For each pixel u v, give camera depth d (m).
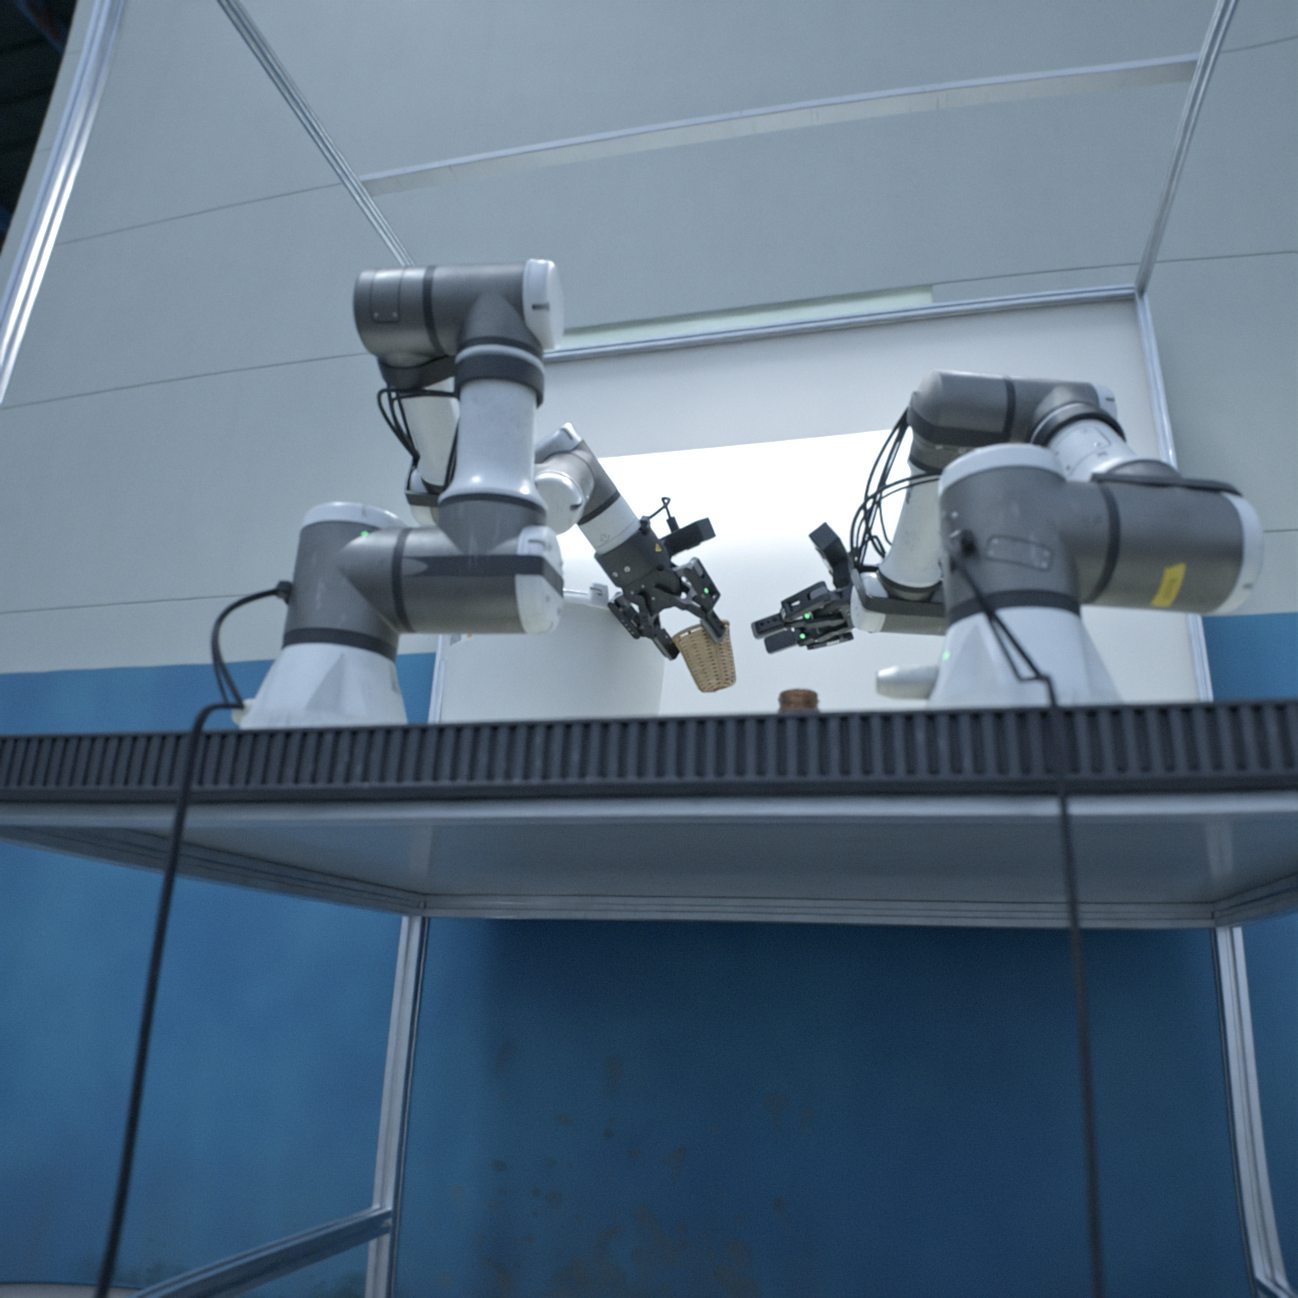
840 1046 1.584
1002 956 1.573
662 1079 1.628
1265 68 2.005
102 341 2.523
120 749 0.695
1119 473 0.708
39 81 4.809
